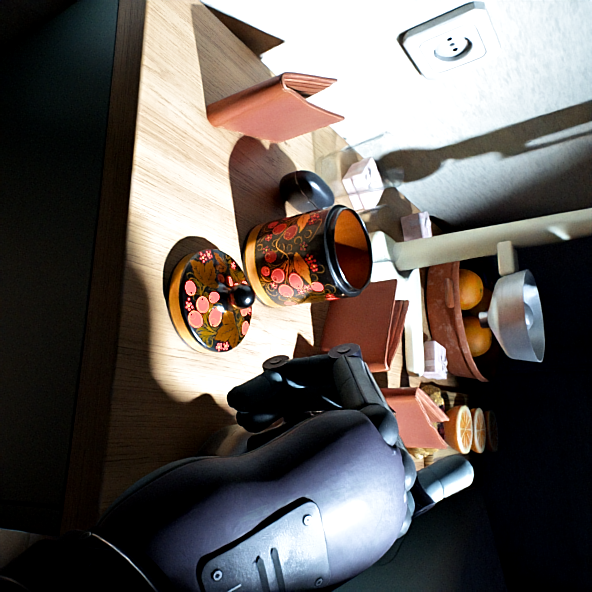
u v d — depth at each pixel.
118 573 0.136
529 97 0.686
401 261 0.792
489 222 1.079
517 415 2.379
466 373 0.963
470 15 0.541
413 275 0.856
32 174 0.510
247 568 0.156
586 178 0.896
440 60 0.605
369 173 0.731
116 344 0.391
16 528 0.408
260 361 0.529
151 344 0.416
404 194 0.956
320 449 0.175
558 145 0.796
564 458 2.248
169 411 0.423
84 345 0.410
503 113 0.719
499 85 0.662
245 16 0.558
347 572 0.183
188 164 0.478
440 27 0.556
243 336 0.483
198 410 0.449
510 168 0.863
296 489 0.167
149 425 0.405
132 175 0.424
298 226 0.497
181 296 0.426
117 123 0.450
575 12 0.556
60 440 0.400
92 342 0.405
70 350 0.418
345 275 0.549
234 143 0.539
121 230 0.416
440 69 0.617
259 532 0.158
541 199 0.974
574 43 0.597
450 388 1.001
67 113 0.498
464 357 0.921
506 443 2.380
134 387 0.398
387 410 0.194
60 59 0.526
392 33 0.579
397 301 0.653
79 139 0.477
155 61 0.461
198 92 0.503
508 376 2.431
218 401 0.471
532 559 2.238
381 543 0.190
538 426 2.326
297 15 0.556
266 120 0.523
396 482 0.188
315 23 0.566
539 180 0.903
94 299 0.416
